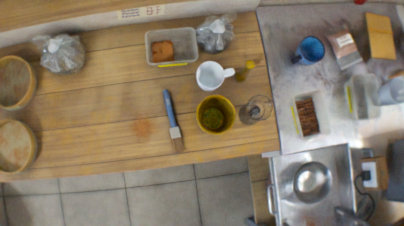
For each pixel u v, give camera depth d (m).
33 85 1.085
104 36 1.151
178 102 1.115
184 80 1.128
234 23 1.167
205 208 1.923
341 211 1.121
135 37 1.152
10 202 1.900
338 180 1.193
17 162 1.066
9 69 1.122
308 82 1.135
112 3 0.618
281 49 1.154
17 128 1.087
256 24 1.168
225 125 1.035
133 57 1.139
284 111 1.116
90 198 1.921
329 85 1.134
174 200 1.929
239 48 1.151
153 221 1.905
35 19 0.612
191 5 1.077
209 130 1.007
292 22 1.173
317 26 1.173
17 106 1.063
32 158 1.048
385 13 1.194
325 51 1.156
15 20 0.611
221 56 1.145
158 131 1.098
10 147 1.075
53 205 1.907
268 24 1.169
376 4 1.199
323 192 1.150
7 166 1.063
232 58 1.144
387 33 1.159
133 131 1.097
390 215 1.053
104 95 1.116
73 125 1.097
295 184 1.178
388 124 1.113
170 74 1.131
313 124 1.089
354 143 1.100
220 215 1.917
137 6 0.631
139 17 1.114
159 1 0.624
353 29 1.175
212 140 1.096
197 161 1.083
